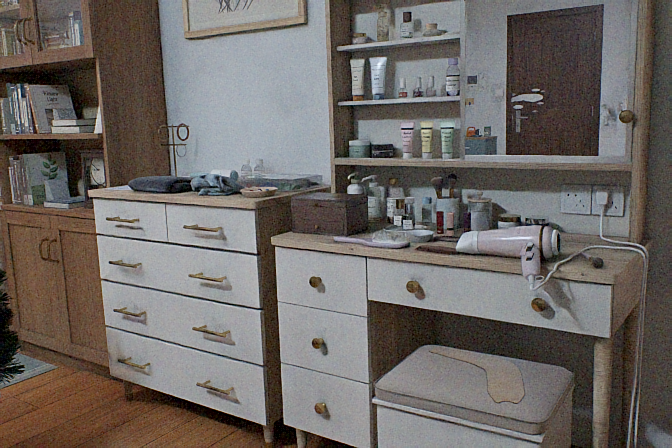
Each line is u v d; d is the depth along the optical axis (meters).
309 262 1.909
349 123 2.227
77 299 2.832
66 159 3.258
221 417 2.429
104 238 2.455
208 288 2.166
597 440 1.531
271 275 2.078
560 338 1.963
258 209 2.005
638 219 1.678
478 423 1.491
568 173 1.857
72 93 3.143
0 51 2.994
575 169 1.725
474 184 2.026
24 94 2.933
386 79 2.146
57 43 2.739
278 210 2.084
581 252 1.597
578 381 1.952
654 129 1.726
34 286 3.020
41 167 3.029
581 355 1.934
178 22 2.678
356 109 2.231
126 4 2.597
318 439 2.240
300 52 2.348
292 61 2.375
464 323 2.141
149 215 2.282
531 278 1.423
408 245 1.772
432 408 1.546
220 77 2.592
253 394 2.123
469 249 1.624
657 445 1.850
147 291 2.356
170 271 2.265
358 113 2.229
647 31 1.601
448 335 2.182
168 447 2.221
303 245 1.896
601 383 1.502
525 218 1.868
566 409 1.636
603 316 1.447
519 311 1.559
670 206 1.733
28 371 2.932
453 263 1.626
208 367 2.230
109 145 2.576
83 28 2.499
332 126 2.151
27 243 2.996
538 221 1.834
